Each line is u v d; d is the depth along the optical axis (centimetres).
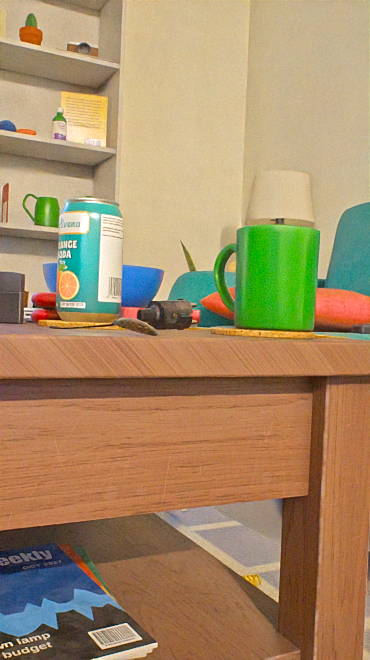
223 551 120.8
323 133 265.2
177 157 304.1
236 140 318.6
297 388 57.5
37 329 52.8
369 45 242.2
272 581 107.9
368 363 56.0
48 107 271.8
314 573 57.4
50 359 43.0
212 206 313.9
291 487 57.7
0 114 262.9
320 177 266.2
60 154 262.7
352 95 249.9
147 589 70.5
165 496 51.9
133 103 292.8
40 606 62.2
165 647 58.4
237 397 54.6
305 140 275.9
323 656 57.6
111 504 49.7
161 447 51.5
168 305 67.4
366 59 243.5
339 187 255.3
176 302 68.3
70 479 48.1
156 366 46.6
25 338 42.2
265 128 303.7
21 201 268.2
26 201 269.2
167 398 51.6
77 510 48.5
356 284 188.6
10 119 264.8
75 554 77.2
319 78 268.5
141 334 51.2
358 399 58.2
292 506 60.6
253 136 313.0
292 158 283.9
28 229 242.6
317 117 269.0
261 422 55.9
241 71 318.3
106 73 262.4
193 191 308.7
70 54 247.3
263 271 57.1
